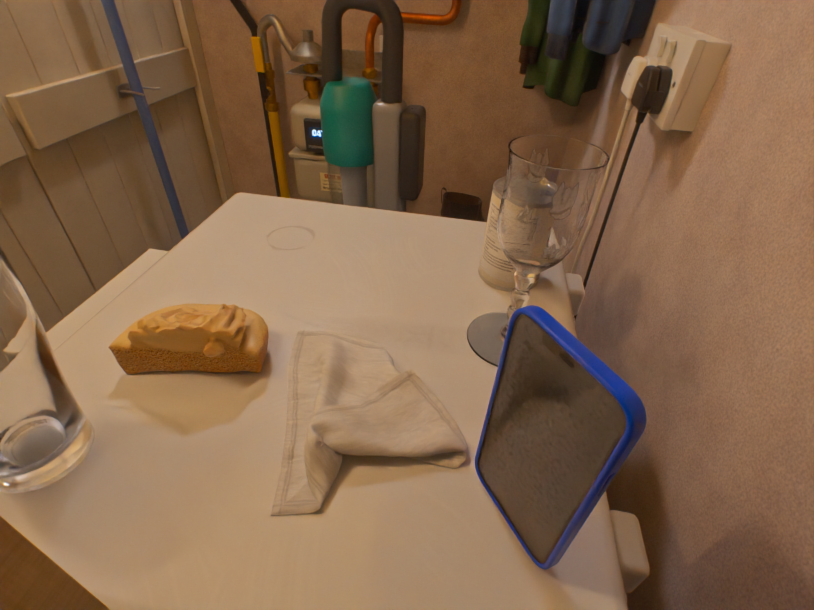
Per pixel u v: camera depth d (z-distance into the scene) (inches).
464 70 43.19
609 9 26.05
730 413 13.88
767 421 12.27
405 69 44.05
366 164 29.65
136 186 41.00
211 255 20.97
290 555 10.80
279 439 13.32
